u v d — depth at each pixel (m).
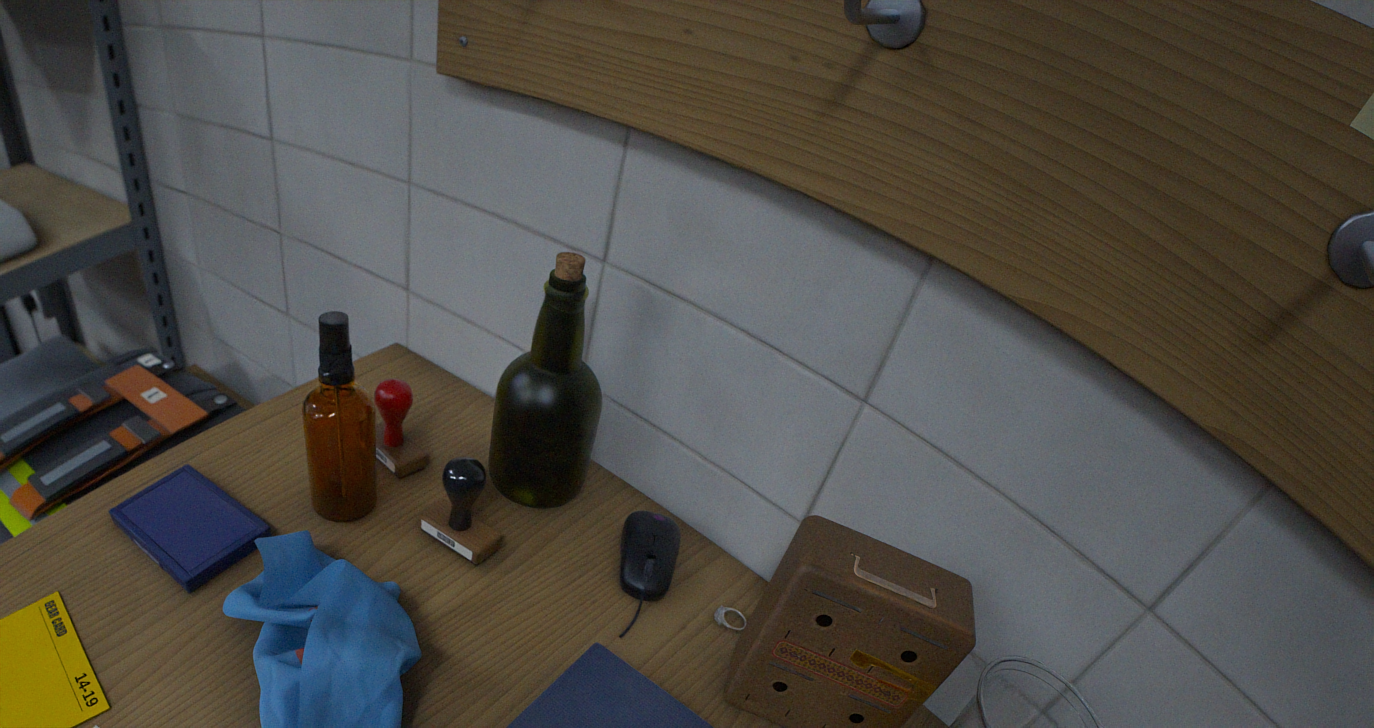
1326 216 0.157
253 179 0.738
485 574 0.552
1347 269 0.159
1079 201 0.237
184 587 0.538
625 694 0.468
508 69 0.423
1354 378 0.177
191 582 0.534
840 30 0.267
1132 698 0.360
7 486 0.792
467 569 0.555
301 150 0.654
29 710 0.483
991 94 0.237
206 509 0.570
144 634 0.521
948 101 0.254
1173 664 0.327
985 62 0.229
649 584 0.532
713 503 0.563
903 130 0.280
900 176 0.297
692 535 0.581
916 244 0.314
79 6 0.740
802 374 0.437
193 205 0.859
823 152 0.319
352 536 0.573
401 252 0.651
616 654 0.514
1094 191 0.229
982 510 0.389
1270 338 0.200
